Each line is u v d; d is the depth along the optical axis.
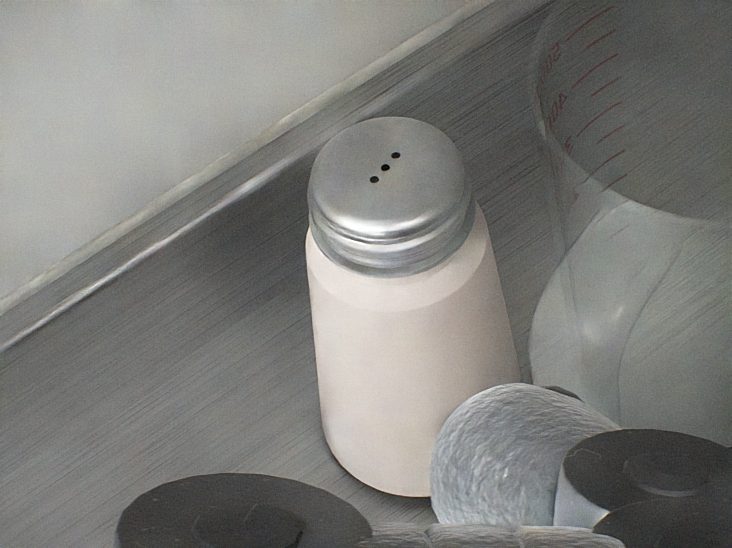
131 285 0.536
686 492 0.214
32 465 0.554
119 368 0.555
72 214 0.523
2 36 0.466
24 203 0.508
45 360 0.532
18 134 0.491
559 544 0.172
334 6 0.537
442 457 0.237
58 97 0.492
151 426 0.558
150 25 0.496
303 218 0.566
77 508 0.544
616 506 0.210
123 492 0.545
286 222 0.562
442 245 0.464
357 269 0.464
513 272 0.576
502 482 0.227
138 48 0.499
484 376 0.501
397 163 0.462
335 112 0.555
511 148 0.605
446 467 0.236
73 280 0.529
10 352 0.521
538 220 0.587
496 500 0.227
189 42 0.509
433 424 0.503
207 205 0.540
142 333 0.552
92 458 0.554
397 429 0.505
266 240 0.561
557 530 0.177
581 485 0.214
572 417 0.231
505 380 0.513
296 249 0.573
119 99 0.506
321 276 0.478
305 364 0.565
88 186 0.520
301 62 0.543
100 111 0.505
